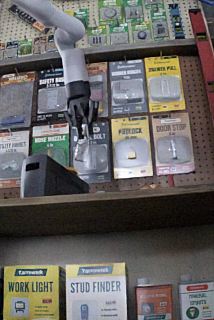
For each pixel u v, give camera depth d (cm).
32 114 165.7
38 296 111.8
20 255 143.3
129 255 138.3
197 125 153.3
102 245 141.1
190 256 135.1
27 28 187.9
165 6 182.2
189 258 134.9
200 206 119.4
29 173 119.1
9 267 116.7
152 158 150.1
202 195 110.5
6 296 113.0
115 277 111.1
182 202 115.3
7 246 145.4
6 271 116.3
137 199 111.4
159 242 138.8
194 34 161.4
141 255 137.7
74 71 120.6
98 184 148.6
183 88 161.2
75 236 143.8
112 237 141.9
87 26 181.7
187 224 137.0
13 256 143.5
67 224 132.1
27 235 144.6
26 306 110.9
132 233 141.5
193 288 109.1
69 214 122.2
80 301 109.4
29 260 142.1
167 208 119.7
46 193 116.3
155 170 147.9
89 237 143.0
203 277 131.3
